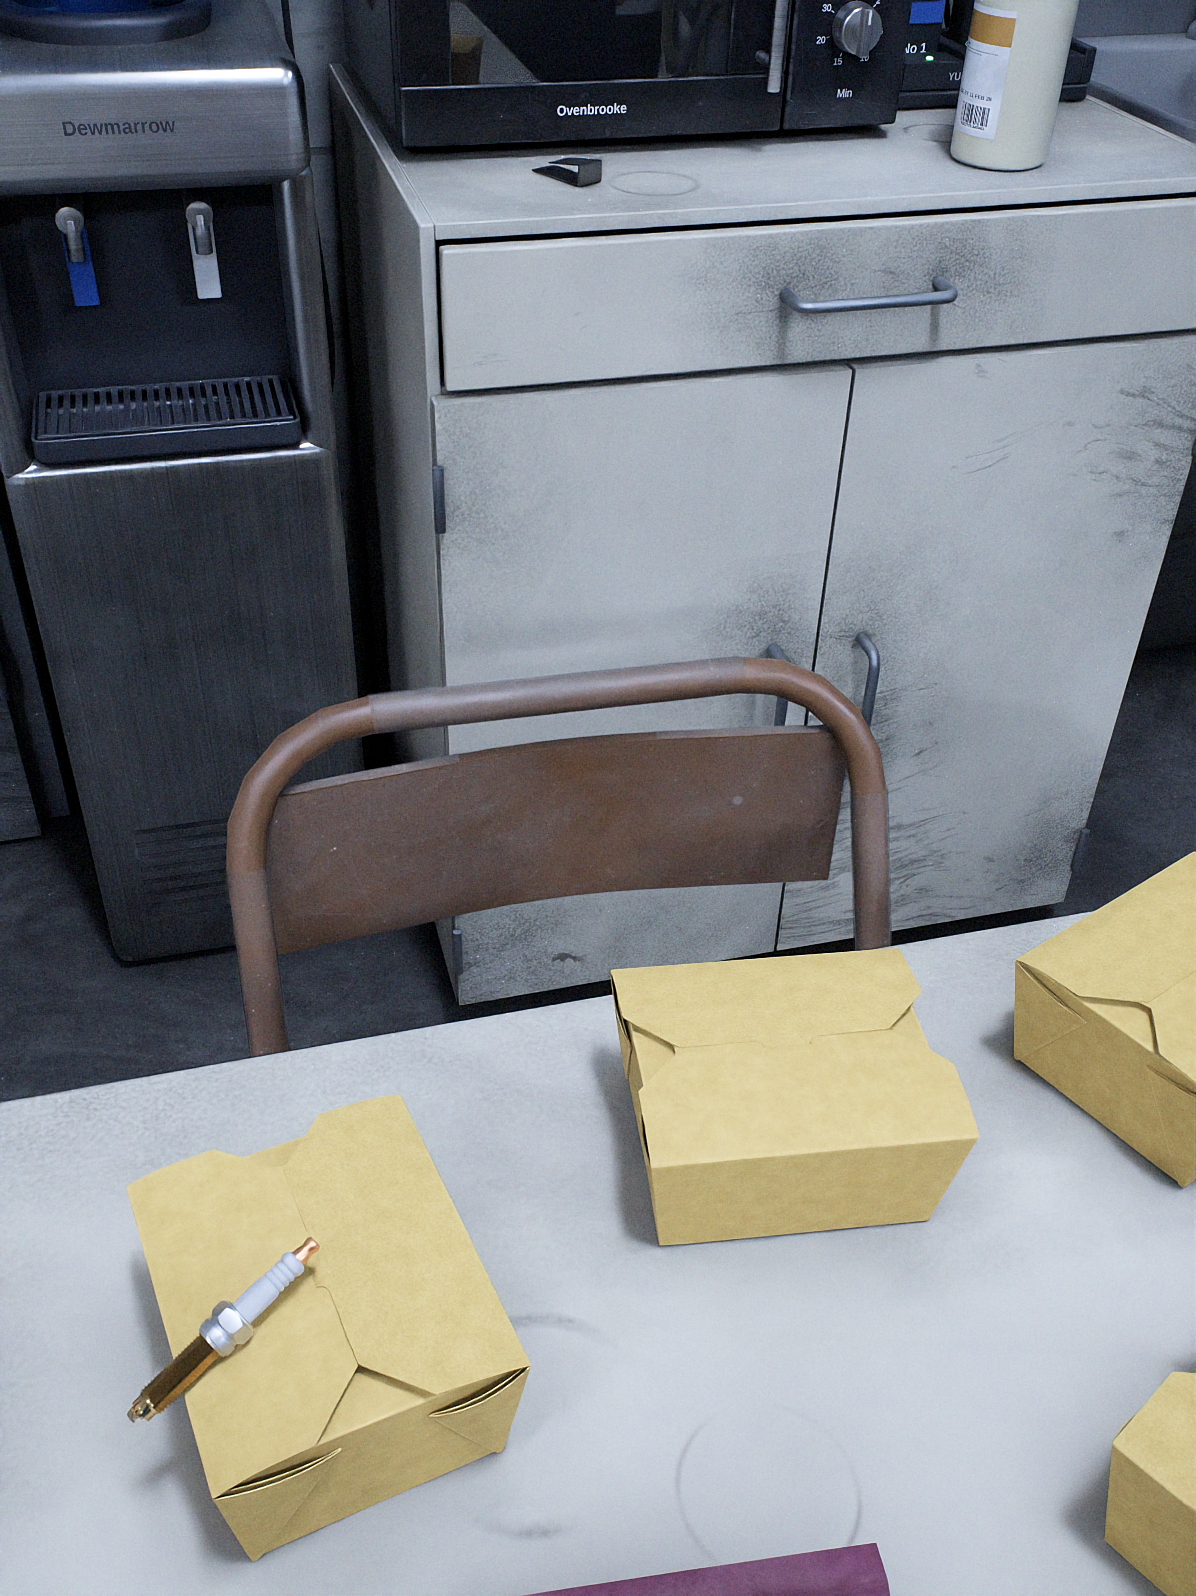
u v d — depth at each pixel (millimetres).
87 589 1475
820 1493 540
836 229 1244
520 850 940
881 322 1306
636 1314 595
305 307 1370
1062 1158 662
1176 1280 614
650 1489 539
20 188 1252
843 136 1411
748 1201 602
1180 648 2423
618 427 1293
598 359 1258
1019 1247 625
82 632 1501
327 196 1679
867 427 1358
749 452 1341
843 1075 607
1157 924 684
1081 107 1516
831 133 1419
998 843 1735
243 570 1506
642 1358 580
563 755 903
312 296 1366
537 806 923
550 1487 539
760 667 889
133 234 1394
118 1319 589
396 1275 529
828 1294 604
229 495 1455
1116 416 1421
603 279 1218
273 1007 871
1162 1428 493
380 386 1556
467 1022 718
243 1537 498
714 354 1282
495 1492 537
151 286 1425
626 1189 643
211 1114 670
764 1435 557
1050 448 1423
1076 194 1302
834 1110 593
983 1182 650
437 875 930
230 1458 478
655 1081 601
